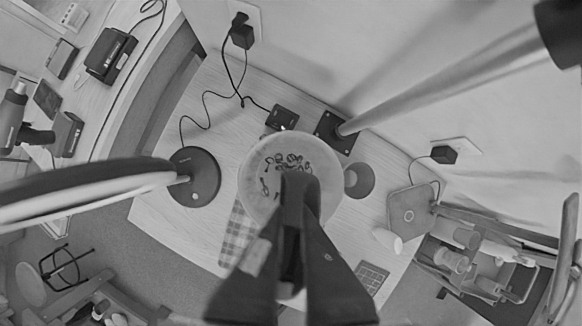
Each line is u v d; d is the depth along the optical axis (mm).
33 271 658
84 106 400
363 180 573
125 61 407
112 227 1205
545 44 63
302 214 157
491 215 631
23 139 243
